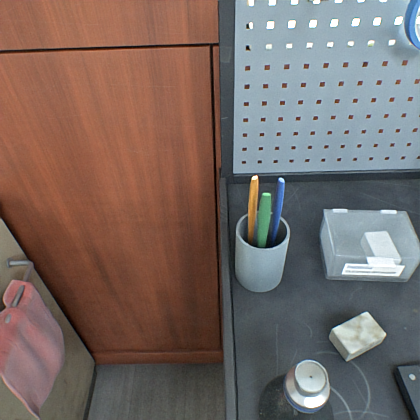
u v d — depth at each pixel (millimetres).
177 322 1070
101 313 1030
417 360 389
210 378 1221
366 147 556
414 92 492
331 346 403
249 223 415
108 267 871
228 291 442
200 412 1149
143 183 680
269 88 487
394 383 374
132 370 1249
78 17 473
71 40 494
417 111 512
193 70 524
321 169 587
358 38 441
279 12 420
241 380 381
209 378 1221
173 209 730
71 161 642
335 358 394
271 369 388
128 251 827
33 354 663
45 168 653
